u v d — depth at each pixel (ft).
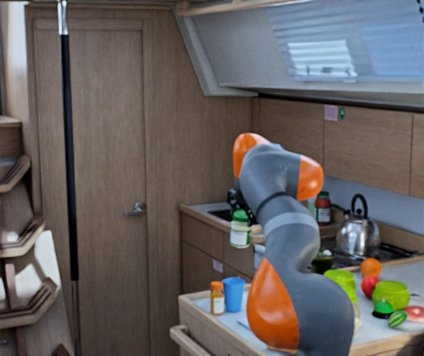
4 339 10.682
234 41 11.160
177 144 12.643
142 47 12.068
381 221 11.050
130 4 11.833
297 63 9.668
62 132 11.713
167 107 12.449
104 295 12.490
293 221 5.657
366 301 7.907
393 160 9.809
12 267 10.975
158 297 12.953
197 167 12.886
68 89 10.297
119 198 12.329
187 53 12.454
